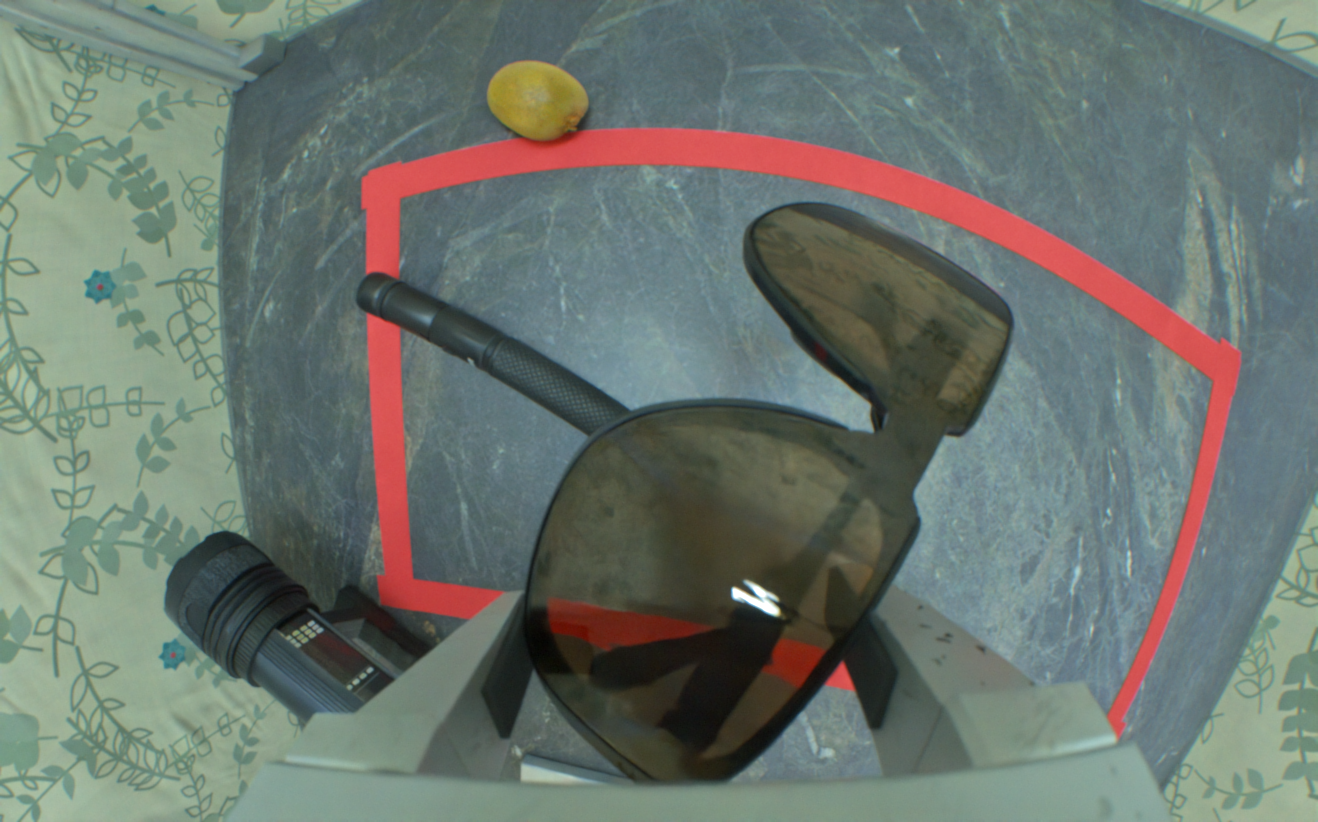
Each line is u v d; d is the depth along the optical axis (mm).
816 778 301
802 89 92
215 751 385
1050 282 86
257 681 284
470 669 76
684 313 196
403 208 205
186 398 280
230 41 97
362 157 188
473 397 260
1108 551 135
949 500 184
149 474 271
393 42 125
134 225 169
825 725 279
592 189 173
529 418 256
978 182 77
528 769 380
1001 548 179
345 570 365
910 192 105
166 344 245
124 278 187
